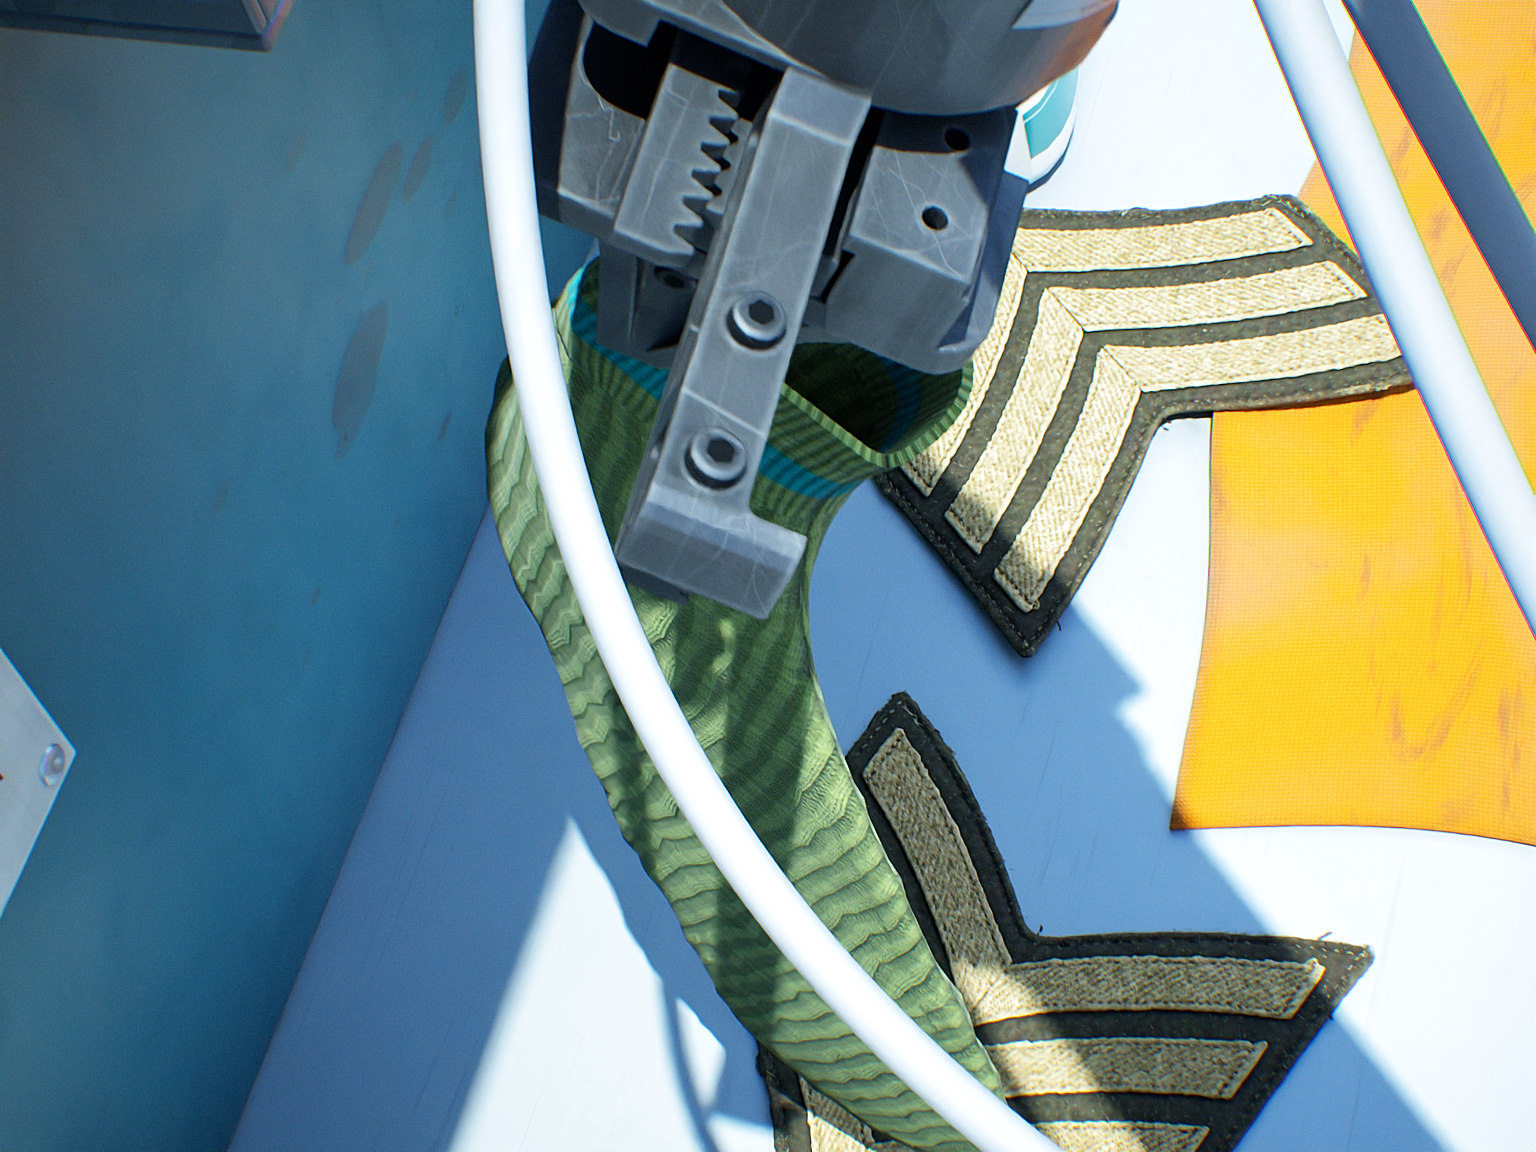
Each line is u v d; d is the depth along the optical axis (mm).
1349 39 814
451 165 735
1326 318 757
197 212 628
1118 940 683
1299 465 742
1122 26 831
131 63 597
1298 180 791
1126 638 727
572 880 720
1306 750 700
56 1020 620
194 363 635
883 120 360
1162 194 797
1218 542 734
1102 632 729
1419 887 678
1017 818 706
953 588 744
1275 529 733
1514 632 707
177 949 662
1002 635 734
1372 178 248
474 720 749
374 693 735
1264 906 683
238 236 645
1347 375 746
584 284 440
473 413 766
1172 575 734
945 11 334
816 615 747
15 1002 604
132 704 631
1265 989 669
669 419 328
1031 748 716
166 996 661
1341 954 671
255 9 467
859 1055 602
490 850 729
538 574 520
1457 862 680
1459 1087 652
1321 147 249
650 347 438
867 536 757
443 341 745
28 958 607
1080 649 728
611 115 365
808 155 346
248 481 664
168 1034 664
